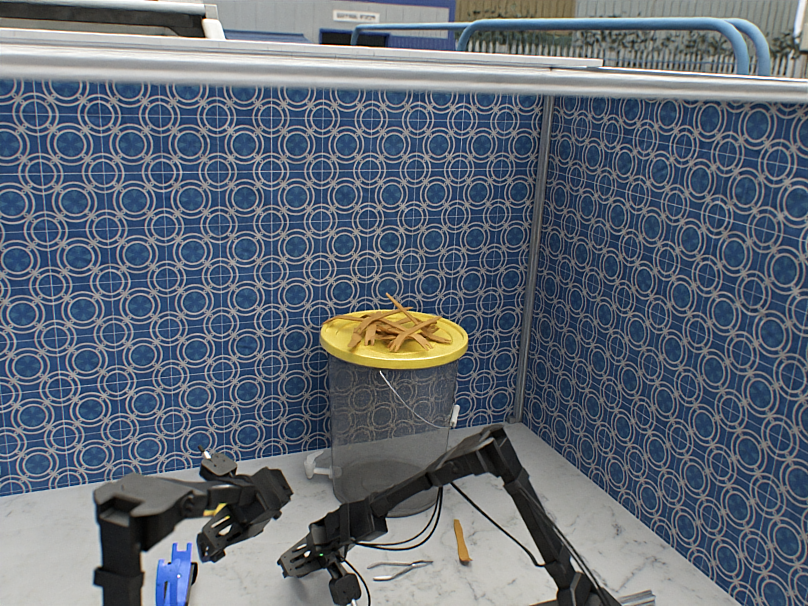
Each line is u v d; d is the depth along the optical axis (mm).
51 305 1663
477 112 1909
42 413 1722
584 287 1902
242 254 1789
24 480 1750
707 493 1574
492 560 1607
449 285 2022
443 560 1599
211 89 1659
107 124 1602
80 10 2720
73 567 1521
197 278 1766
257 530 1283
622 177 1742
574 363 1964
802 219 1323
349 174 1831
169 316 1767
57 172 1592
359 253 1899
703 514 1588
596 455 1907
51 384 1711
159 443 1846
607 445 1864
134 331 1746
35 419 1720
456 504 1800
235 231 1767
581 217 1892
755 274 1423
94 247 1662
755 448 1452
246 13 9867
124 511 907
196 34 2847
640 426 1748
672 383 1643
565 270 1970
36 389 1702
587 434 1935
